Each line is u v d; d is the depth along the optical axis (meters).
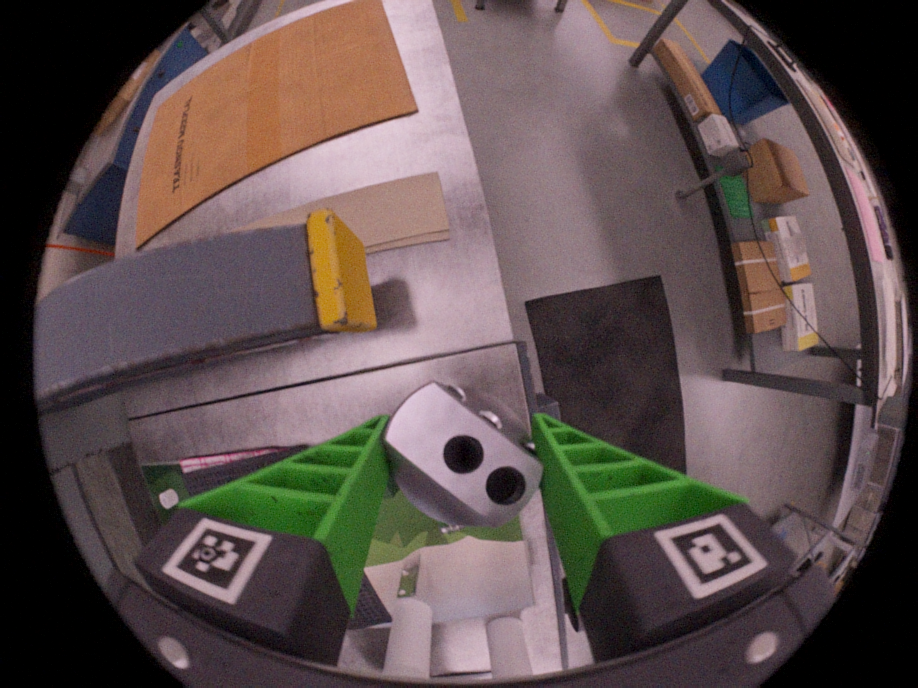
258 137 0.295
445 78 0.309
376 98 0.302
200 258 0.132
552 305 1.239
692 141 1.250
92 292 0.092
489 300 0.324
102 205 0.562
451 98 0.311
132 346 0.109
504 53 1.183
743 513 0.052
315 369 0.317
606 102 1.220
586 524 0.063
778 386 0.951
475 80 1.185
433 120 0.312
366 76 0.299
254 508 0.066
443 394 0.107
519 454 0.102
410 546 0.327
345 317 0.166
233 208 0.303
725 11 0.409
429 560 0.329
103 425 0.247
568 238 1.238
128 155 0.507
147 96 0.469
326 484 0.079
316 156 0.306
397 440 0.101
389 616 0.327
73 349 0.082
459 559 0.330
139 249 0.294
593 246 1.244
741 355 1.307
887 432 1.081
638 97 1.226
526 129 1.209
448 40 1.165
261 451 0.306
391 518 0.324
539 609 0.343
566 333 1.247
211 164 0.292
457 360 0.324
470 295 0.322
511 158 1.212
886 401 0.401
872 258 0.379
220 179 0.295
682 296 1.275
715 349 1.295
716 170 1.055
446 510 0.109
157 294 0.118
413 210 0.311
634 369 1.269
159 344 0.119
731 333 1.298
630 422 1.278
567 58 1.199
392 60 0.300
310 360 0.317
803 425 1.366
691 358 1.289
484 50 1.178
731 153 1.060
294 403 0.317
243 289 0.146
